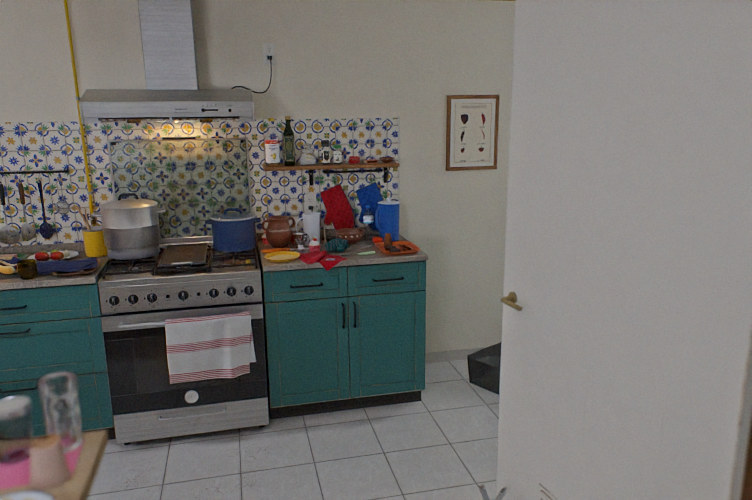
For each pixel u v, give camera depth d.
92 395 3.109
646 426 1.685
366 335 3.379
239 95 3.140
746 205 1.353
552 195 1.954
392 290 3.348
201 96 3.086
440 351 4.168
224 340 3.056
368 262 3.249
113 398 3.060
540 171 1.998
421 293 3.392
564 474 2.041
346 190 3.767
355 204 3.800
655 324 1.619
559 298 1.972
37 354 3.004
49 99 3.293
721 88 1.381
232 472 2.951
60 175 3.384
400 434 3.270
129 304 2.995
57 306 2.975
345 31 3.560
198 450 3.143
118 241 3.182
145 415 3.129
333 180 3.735
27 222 3.399
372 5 3.563
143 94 3.055
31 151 3.326
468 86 3.801
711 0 1.384
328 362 3.364
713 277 1.446
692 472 1.560
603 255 1.770
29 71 3.244
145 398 3.097
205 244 3.530
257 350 3.175
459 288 4.097
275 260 3.181
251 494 2.783
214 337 3.039
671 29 1.487
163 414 3.150
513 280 2.200
